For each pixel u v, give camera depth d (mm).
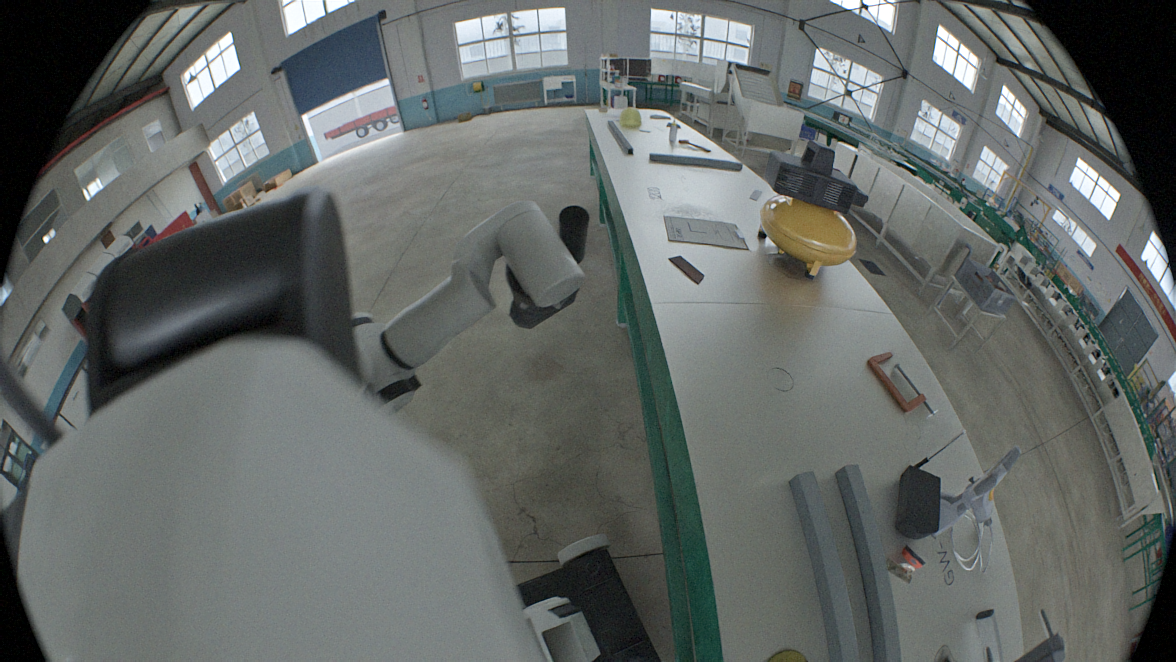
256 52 3428
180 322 75
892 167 2570
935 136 6747
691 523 661
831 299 943
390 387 357
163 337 71
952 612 390
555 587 1072
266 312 99
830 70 6235
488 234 343
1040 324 2218
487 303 369
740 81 3820
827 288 978
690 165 1684
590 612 1009
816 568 497
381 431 69
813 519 525
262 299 96
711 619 521
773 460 639
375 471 59
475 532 71
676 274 993
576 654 516
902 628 407
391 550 52
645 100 8049
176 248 67
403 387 372
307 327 100
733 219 1243
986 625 320
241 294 89
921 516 474
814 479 568
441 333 373
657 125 2476
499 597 64
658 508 1160
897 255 2520
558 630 542
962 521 500
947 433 640
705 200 1353
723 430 683
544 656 392
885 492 574
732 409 711
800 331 851
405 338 361
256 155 6990
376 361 352
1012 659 245
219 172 6668
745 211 1302
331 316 124
